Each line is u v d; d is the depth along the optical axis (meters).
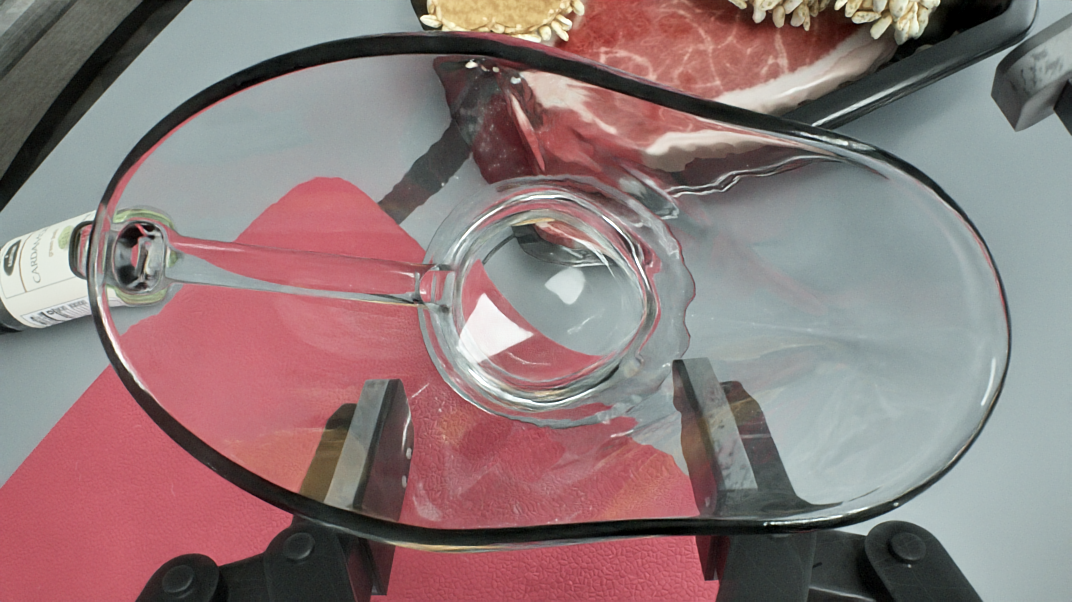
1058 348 0.248
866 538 0.099
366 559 0.117
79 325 0.321
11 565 0.289
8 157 0.485
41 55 0.457
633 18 0.287
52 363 0.318
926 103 0.283
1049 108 0.093
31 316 0.291
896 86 0.243
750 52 0.274
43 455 0.302
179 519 0.282
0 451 0.309
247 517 0.278
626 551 0.252
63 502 0.293
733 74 0.272
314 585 0.099
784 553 0.098
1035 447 0.240
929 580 0.091
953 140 0.277
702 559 0.122
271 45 0.348
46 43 0.454
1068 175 0.265
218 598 0.099
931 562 0.094
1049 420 0.241
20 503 0.297
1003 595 0.228
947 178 0.273
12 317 0.326
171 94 0.351
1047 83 0.081
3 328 0.301
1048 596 0.225
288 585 0.099
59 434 0.303
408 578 0.261
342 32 0.342
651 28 0.284
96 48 0.489
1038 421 0.242
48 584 0.284
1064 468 0.236
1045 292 0.254
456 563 0.260
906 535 0.097
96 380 0.308
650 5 0.287
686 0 0.285
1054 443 0.239
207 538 0.278
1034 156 0.269
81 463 0.297
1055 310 0.252
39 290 0.282
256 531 0.276
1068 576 0.225
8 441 0.310
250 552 0.274
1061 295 0.253
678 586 0.246
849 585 0.098
